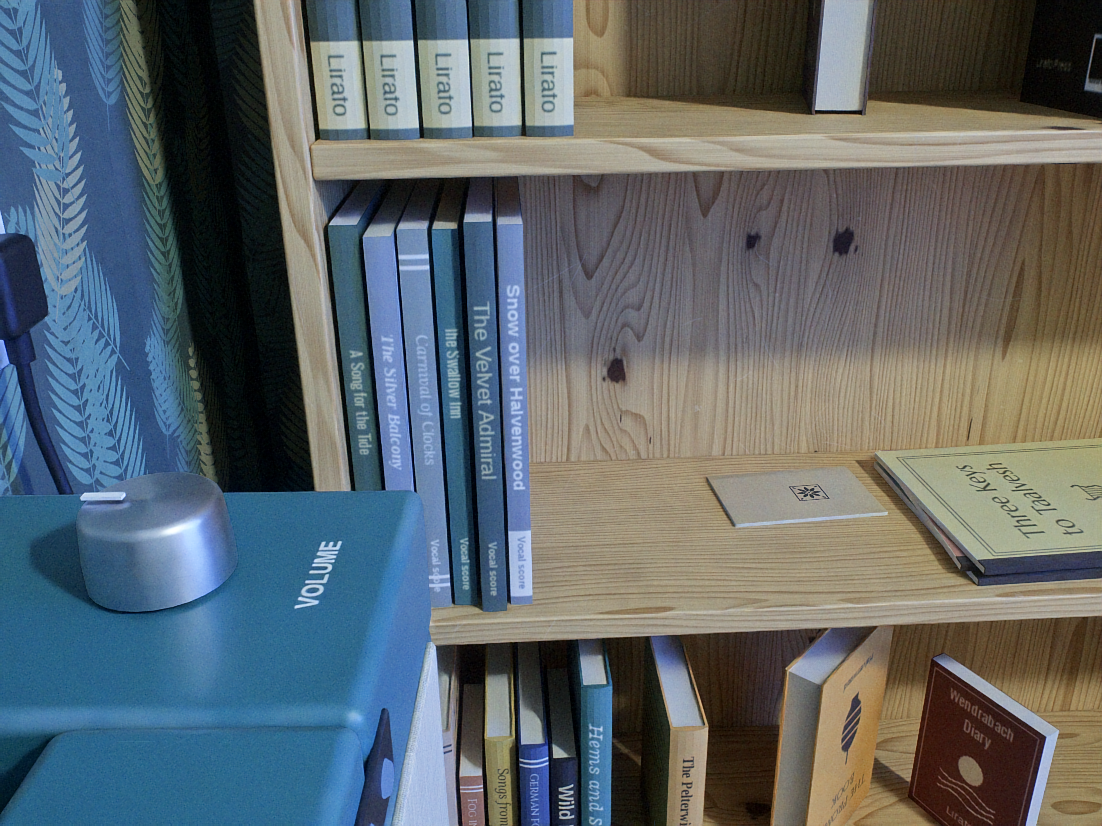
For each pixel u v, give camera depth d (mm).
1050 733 853
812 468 946
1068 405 984
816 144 602
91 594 194
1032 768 869
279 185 590
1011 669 1113
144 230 640
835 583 768
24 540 219
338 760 155
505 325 658
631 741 1102
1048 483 879
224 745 158
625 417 961
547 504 893
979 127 620
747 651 1082
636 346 933
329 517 226
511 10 579
